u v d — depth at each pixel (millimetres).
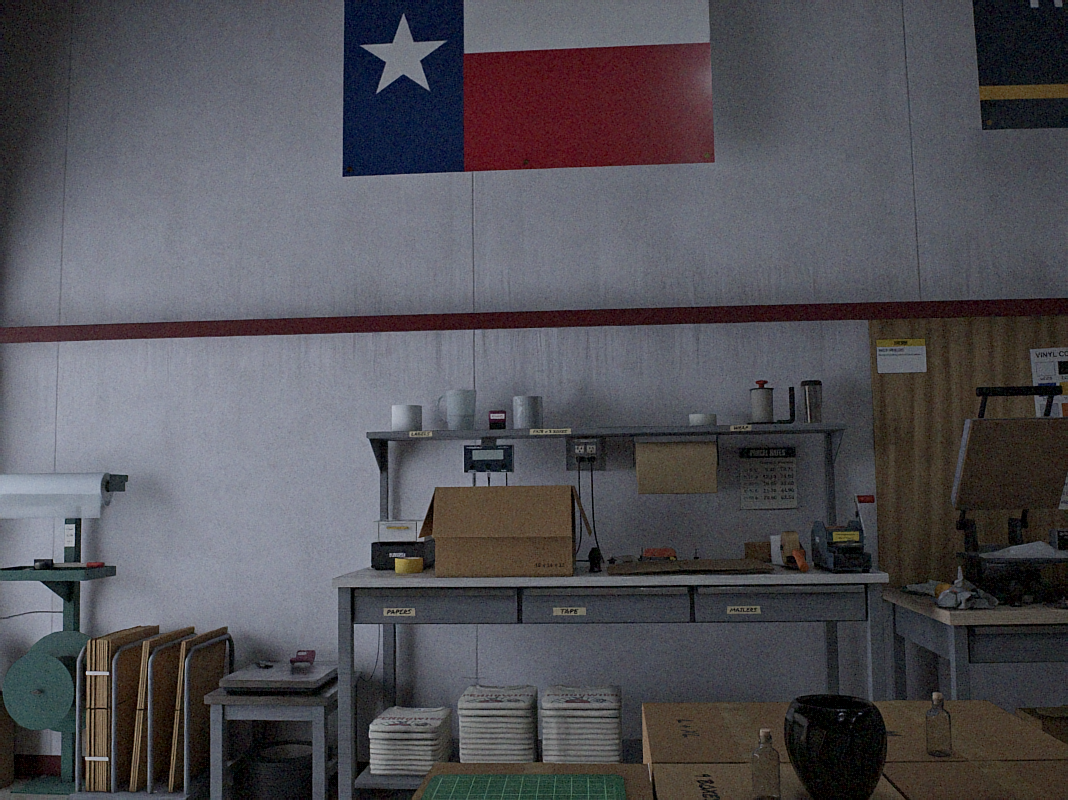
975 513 3822
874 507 3883
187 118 4251
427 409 4055
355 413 4077
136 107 4274
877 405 3888
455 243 4108
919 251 3958
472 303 4080
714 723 1860
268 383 4117
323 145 4191
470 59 3961
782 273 3993
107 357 4182
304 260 4152
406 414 3848
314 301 4133
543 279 4066
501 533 3185
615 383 4006
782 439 3934
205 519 4086
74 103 4299
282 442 4090
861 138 4017
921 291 3944
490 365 4051
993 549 3670
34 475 3899
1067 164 3943
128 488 4124
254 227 4182
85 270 4225
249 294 4158
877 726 1342
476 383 4049
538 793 1436
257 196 4194
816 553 3394
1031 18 3802
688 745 1704
